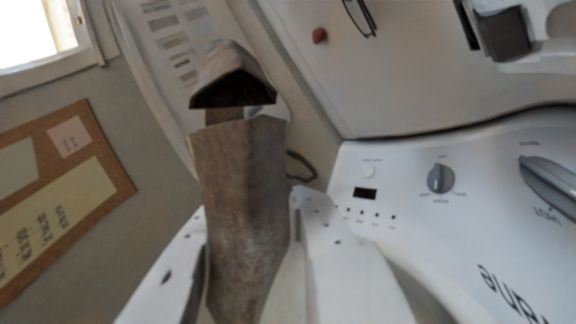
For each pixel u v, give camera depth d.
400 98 0.283
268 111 0.463
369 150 0.346
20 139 0.402
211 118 0.134
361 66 0.309
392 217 0.211
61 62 0.509
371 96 0.314
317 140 0.483
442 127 0.254
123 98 0.624
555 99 0.153
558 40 0.068
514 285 0.125
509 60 0.087
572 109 0.157
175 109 0.333
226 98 0.079
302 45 0.376
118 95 0.616
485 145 0.198
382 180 0.276
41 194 0.390
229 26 0.506
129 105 0.628
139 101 0.659
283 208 0.050
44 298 0.372
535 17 0.067
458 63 0.220
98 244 0.408
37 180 0.393
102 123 0.533
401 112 0.288
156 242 0.459
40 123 0.425
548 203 0.129
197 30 0.550
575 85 0.142
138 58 0.320
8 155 0.389
